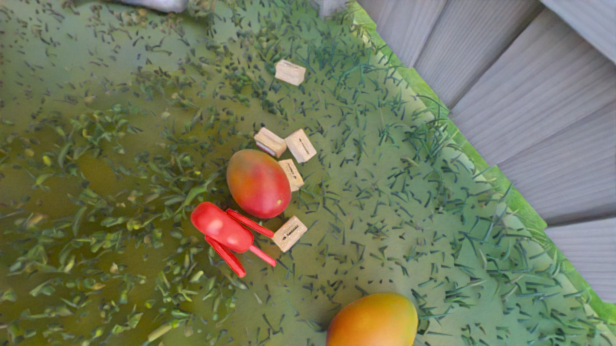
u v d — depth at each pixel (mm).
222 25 675
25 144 547
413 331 367
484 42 420
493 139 474
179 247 468
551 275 458
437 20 478
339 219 476
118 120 562
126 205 516
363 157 550
